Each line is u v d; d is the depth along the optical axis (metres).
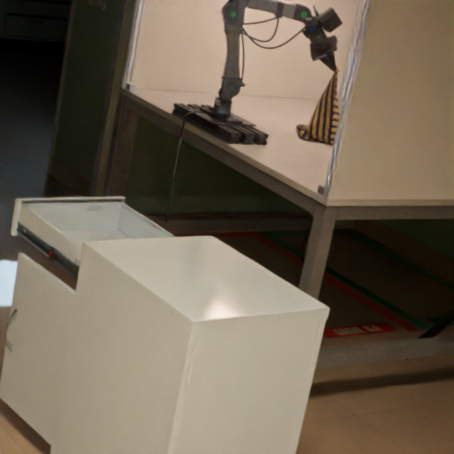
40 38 9.205
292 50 5.055
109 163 5.198
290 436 2.963
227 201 5.624
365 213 3.724
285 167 3.889
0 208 5.389
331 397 4.079
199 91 4.870
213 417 2.778
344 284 5.269
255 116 4.604
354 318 4.875
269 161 3.928
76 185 5.850
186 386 2.692
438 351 4.152
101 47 5.632
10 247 4.918
